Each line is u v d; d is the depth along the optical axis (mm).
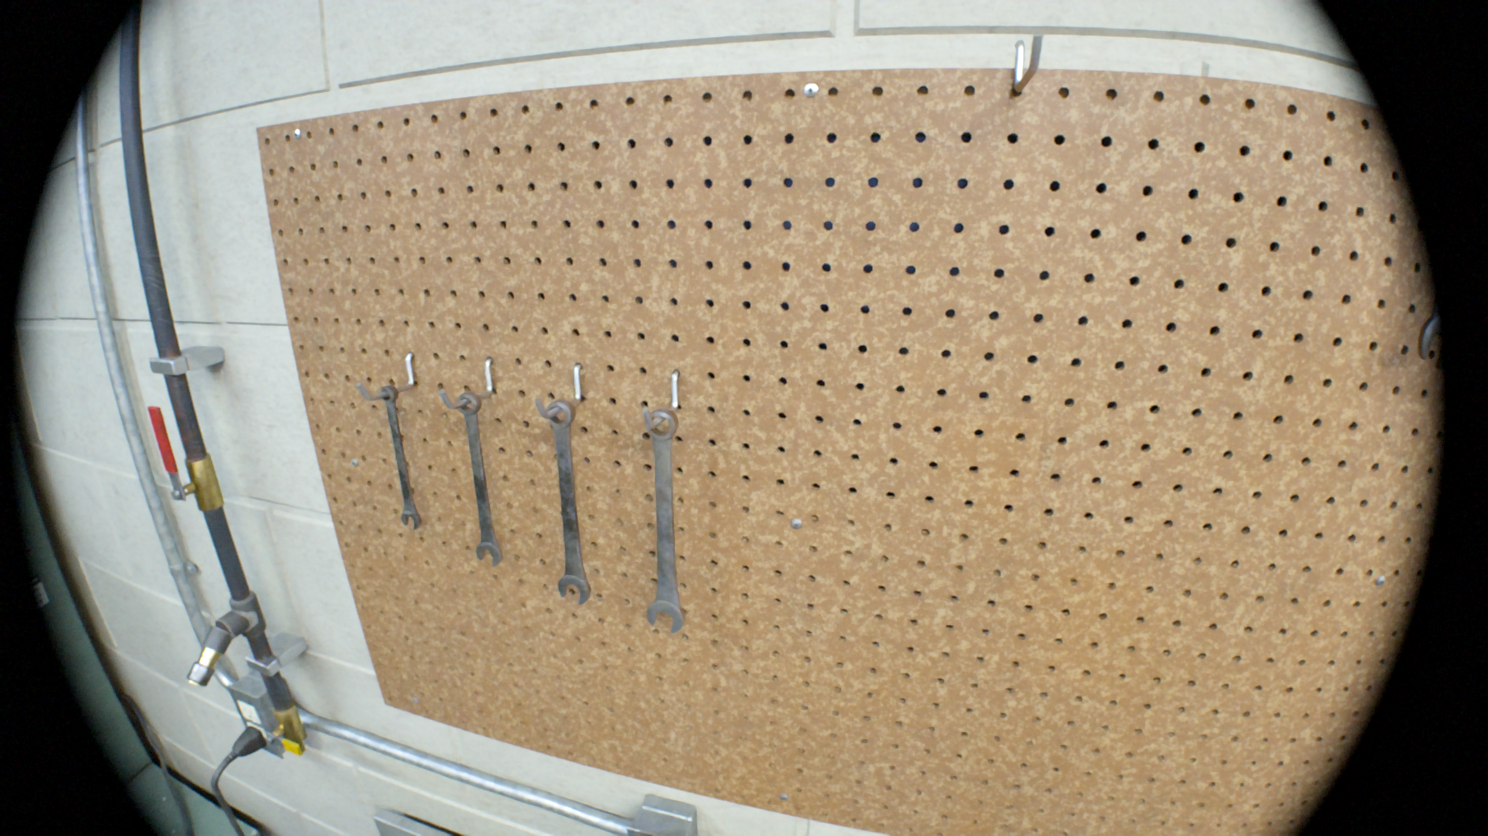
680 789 572
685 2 377
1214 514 364
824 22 360
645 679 535
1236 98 293
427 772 731
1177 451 359
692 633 504
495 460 502
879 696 475
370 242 469
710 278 405
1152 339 344
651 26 387
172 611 804
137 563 795
